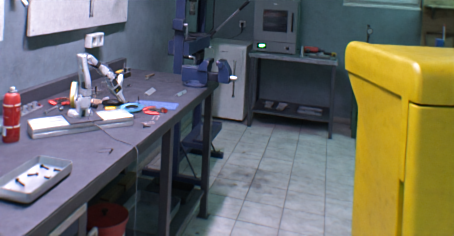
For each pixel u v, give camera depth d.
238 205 3.251
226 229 2.924
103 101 2.319
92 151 1.678
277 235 2.892
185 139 3.648
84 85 1.969
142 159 3.765
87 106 1.922
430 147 1.508
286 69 5.563
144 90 2.639
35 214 1.219
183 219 2.651
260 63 5.577
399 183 1.601
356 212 2.036
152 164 3.882
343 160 4.226
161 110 2.212
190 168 3.845
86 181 1.431
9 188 1.333
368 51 1.912
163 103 2.377
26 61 2.240
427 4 5.058
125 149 1.717
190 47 3.561
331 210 3.257
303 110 5.165
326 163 4.129
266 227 2.977
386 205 1.715
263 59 5.644
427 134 1.507
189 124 5.016
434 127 1.508
